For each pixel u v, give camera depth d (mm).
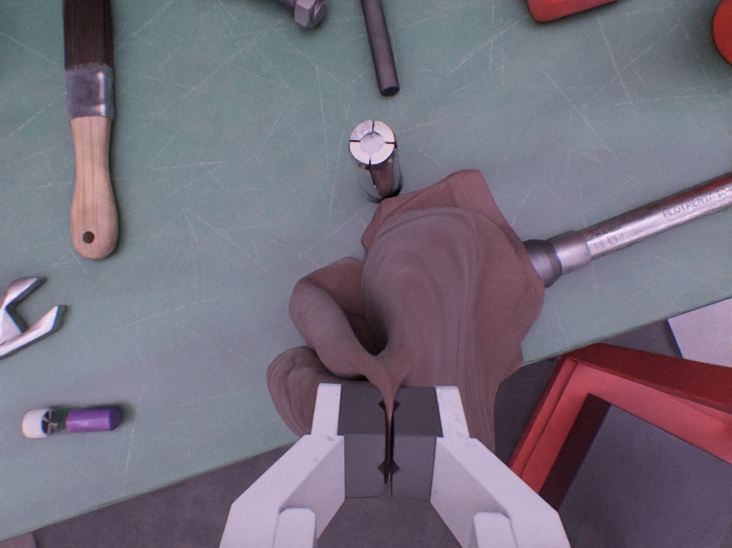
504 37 323
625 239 287
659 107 311
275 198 332
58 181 348
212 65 342
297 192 330
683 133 309
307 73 335
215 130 339
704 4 312
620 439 747
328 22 335
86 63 335
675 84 311
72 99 336
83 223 328
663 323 1054
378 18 318
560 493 769
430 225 228
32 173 350
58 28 355
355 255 324
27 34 357
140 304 336
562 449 839
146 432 330
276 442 322
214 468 325
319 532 97
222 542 75
